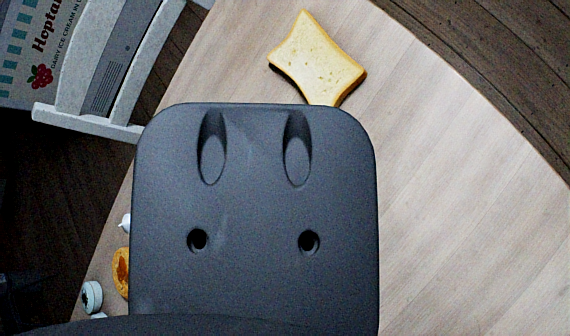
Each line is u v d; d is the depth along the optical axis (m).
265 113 0.067
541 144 0.874
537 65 0.880
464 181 0.348
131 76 0.723
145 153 0.064
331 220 0.064
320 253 0.063
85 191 2.121
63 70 0.607
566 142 0.829
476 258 0.337
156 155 0.064
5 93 1.327
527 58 0.898
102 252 0.691
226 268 0.061
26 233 2.827
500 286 0.320
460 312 0.341
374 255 0.063
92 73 0.655
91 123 0.710
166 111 0.066
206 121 0.067
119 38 1.653
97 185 2.033
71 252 2.239
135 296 0.059
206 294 0.060
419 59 0.378
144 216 0.062
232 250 0.062
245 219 0.063
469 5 0.996
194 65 0.560
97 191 2.032
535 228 0.304
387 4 1.146
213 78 0.536
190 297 0.059
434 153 0.367
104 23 0.610
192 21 1.639
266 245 0.062
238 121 0.067
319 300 0.061
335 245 0.063
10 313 1.945
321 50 0.427
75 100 0.661
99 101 1.802
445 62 0.363
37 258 2.656
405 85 0.386
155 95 1.751
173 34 1.707
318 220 0.064
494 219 0.329
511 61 0.926
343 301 0.061
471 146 0.346
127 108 0.762
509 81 0.931
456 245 0.349
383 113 0.399
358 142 0.067
